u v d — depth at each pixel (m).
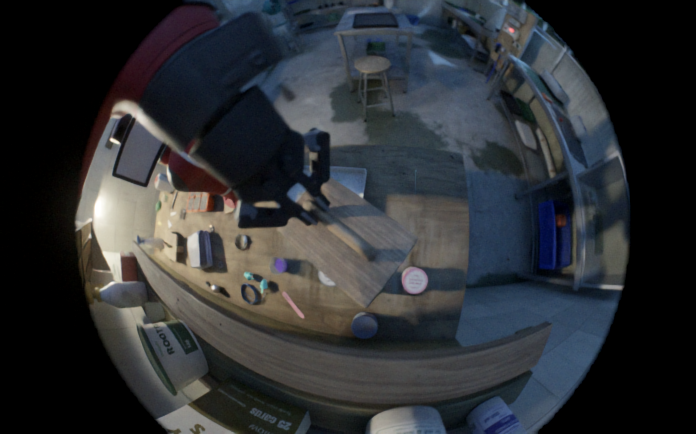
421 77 1.574
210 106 0.055
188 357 0.113
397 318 0.495
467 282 1.239
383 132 1.528
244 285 0.582
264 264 0.585
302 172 0.156
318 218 0.223
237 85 0.062
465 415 0.085
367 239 0.253
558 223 0.752
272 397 0.125
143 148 0.168
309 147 0.158
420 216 0.529
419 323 0.481
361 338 0.497
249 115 0.079
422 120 1.490
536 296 0.655
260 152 0.098
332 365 0.125
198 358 0.130
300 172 0.155
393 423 0.082
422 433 0.058
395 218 0.540
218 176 0.097
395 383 0.114
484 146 1.358
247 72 0.062
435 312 0.479
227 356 0.153
